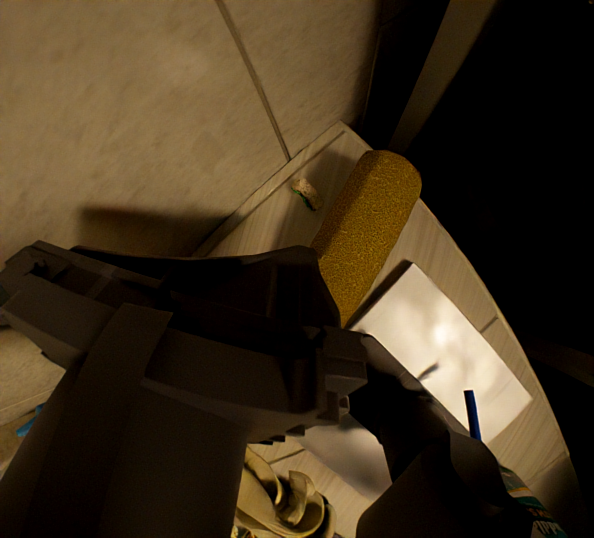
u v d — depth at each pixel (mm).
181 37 64
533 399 143
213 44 74
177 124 101
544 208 304
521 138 284
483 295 165
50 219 85
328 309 72
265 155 181
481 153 365
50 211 82
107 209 112
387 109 248
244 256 98
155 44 60
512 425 148
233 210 227
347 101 181
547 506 131
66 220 94
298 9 78
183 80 82
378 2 91
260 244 221
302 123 172
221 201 197
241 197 216
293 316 83
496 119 443
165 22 55
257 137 153
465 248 484
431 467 75
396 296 179
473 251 477
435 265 178
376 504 85
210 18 63
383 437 147
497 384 150
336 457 188
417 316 174
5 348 112
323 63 122
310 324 82
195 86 88
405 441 120
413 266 175
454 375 162
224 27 70
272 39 88
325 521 177
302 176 210
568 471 129
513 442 145
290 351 52
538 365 536
